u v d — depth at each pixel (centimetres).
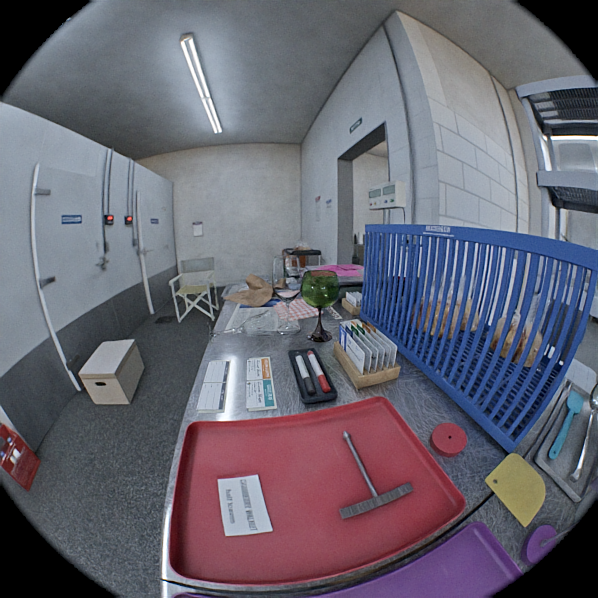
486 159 93.3
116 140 201.7
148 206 257.8
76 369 99.6
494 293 49.0
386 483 17.3
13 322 38.2
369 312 63.3
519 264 17.6
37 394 46.9
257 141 369.1
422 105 80.2
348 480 18.7
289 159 402.3
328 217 278.6
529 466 9.4
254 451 23.4
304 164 384.7
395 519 11.9
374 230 55.8
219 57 109.7
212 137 316.8
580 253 7.9
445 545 5.9
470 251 26.3
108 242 169.2
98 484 37.4
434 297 35.7
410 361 44.1
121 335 186.6
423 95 75.4
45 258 72.8
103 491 35.4
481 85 72.8
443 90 72.7
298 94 205.5
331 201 260.1
